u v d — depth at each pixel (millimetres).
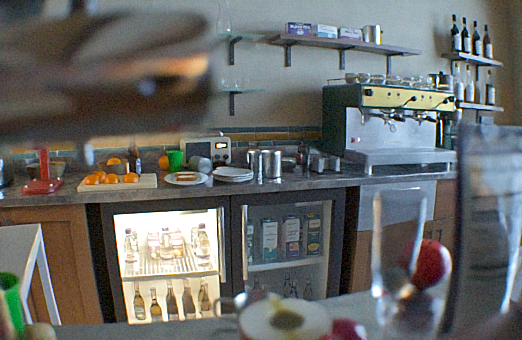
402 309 594
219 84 2061
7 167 1572
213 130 2100
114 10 186
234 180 1610
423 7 2325
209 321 579
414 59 2372
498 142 374
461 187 366
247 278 1653
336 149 2066
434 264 600
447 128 2261
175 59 179
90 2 283
